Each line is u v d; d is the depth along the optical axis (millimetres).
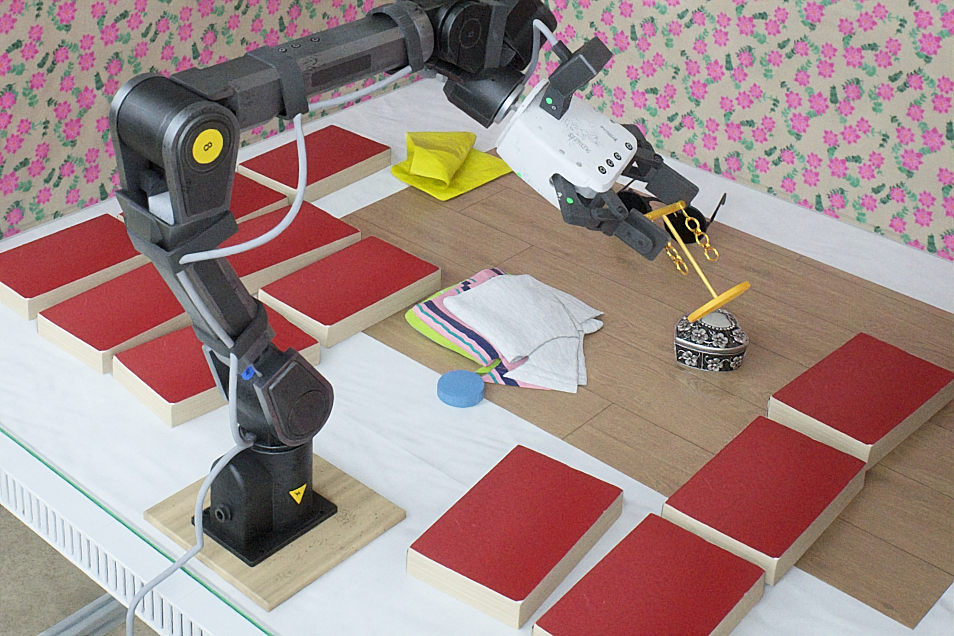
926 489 1347
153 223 1073
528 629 1164
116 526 1267
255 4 1946
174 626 1191
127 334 1500
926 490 1345
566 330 1550
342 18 2081
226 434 1390
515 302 1568
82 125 1779
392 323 1584
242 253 1664
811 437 1407
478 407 1445
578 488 1291
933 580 1232
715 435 1414
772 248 1774
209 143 1056
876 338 1540
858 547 1268
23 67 1693
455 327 1527
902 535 1285
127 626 1180
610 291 1664
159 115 1054
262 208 1774
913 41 1732
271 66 1116
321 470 1329
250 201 1789
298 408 1197
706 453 1386
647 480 1345
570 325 1560
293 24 2009
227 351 1148
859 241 1800
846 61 1797
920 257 1767
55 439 1374
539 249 1751
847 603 1204
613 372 1510
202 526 1245
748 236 1801
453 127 2083
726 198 1899
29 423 1396
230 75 1099
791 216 1857
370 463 1356
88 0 1739
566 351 1525
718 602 1163
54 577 2329
